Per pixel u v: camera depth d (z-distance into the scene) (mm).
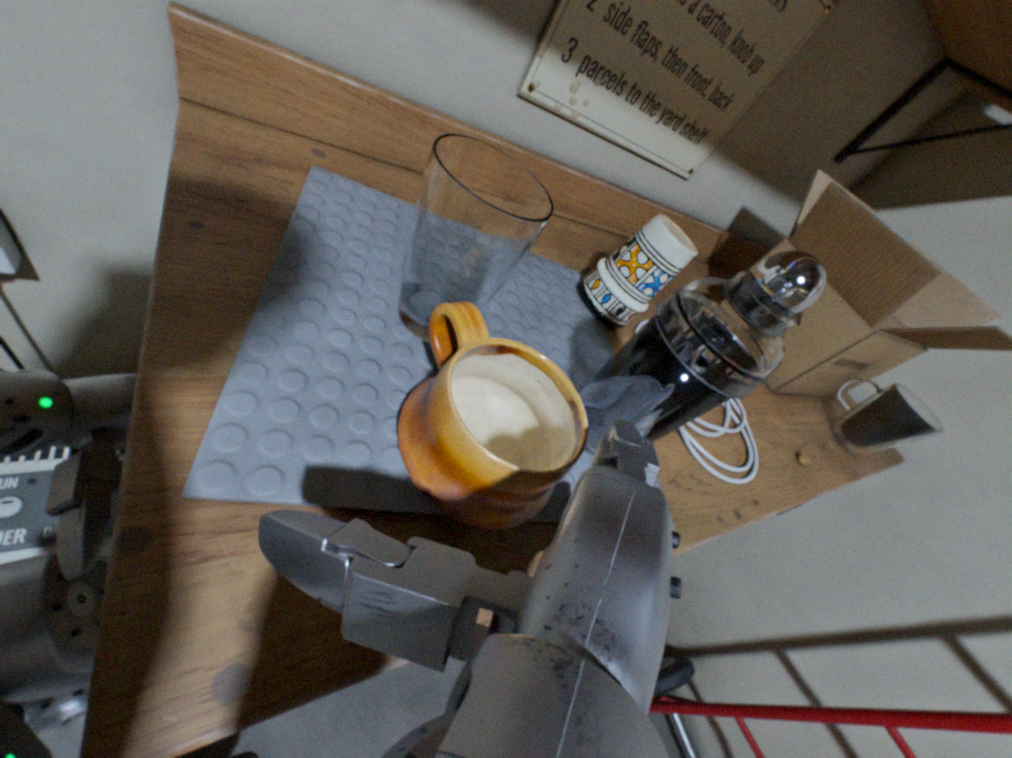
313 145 423
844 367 600
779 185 748
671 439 421
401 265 370
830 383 651
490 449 288
